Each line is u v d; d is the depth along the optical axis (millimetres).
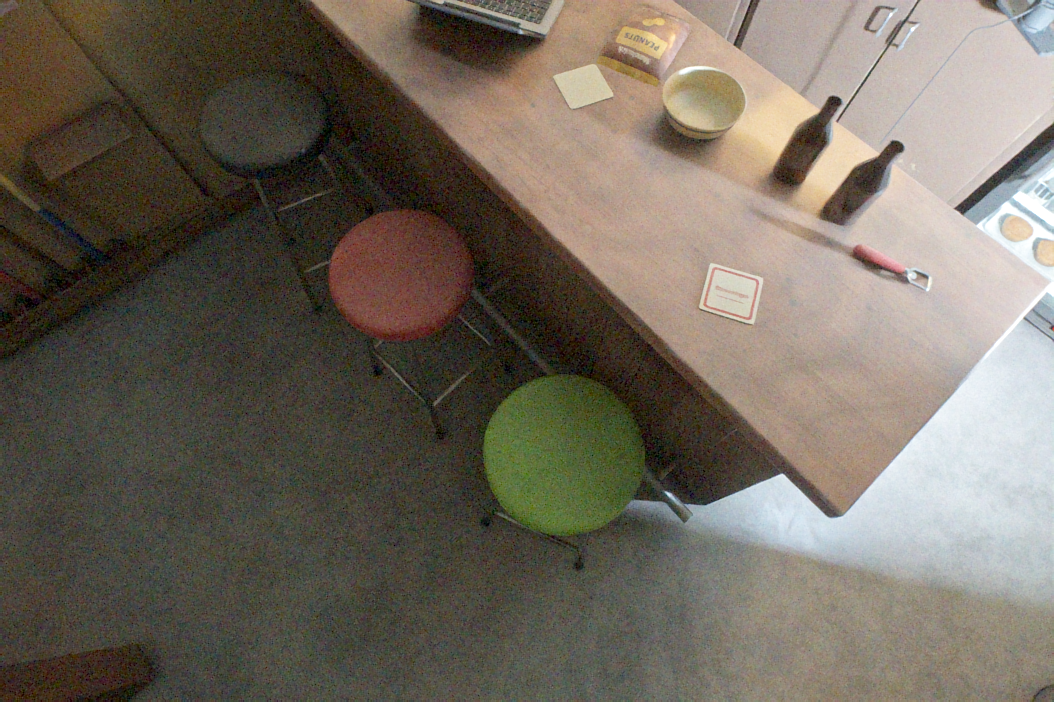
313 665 1686
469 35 1200
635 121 1124
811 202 1061
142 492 1858
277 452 1915
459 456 1923
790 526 1861
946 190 1962
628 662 1707
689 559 1817
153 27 1601
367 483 1883
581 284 1506
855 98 2004
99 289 2082
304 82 1551
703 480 1733
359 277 1333
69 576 1761
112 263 1924
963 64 1687
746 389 924
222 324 2082
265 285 2144
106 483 1866
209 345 2051
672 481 1907
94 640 1698
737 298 982
